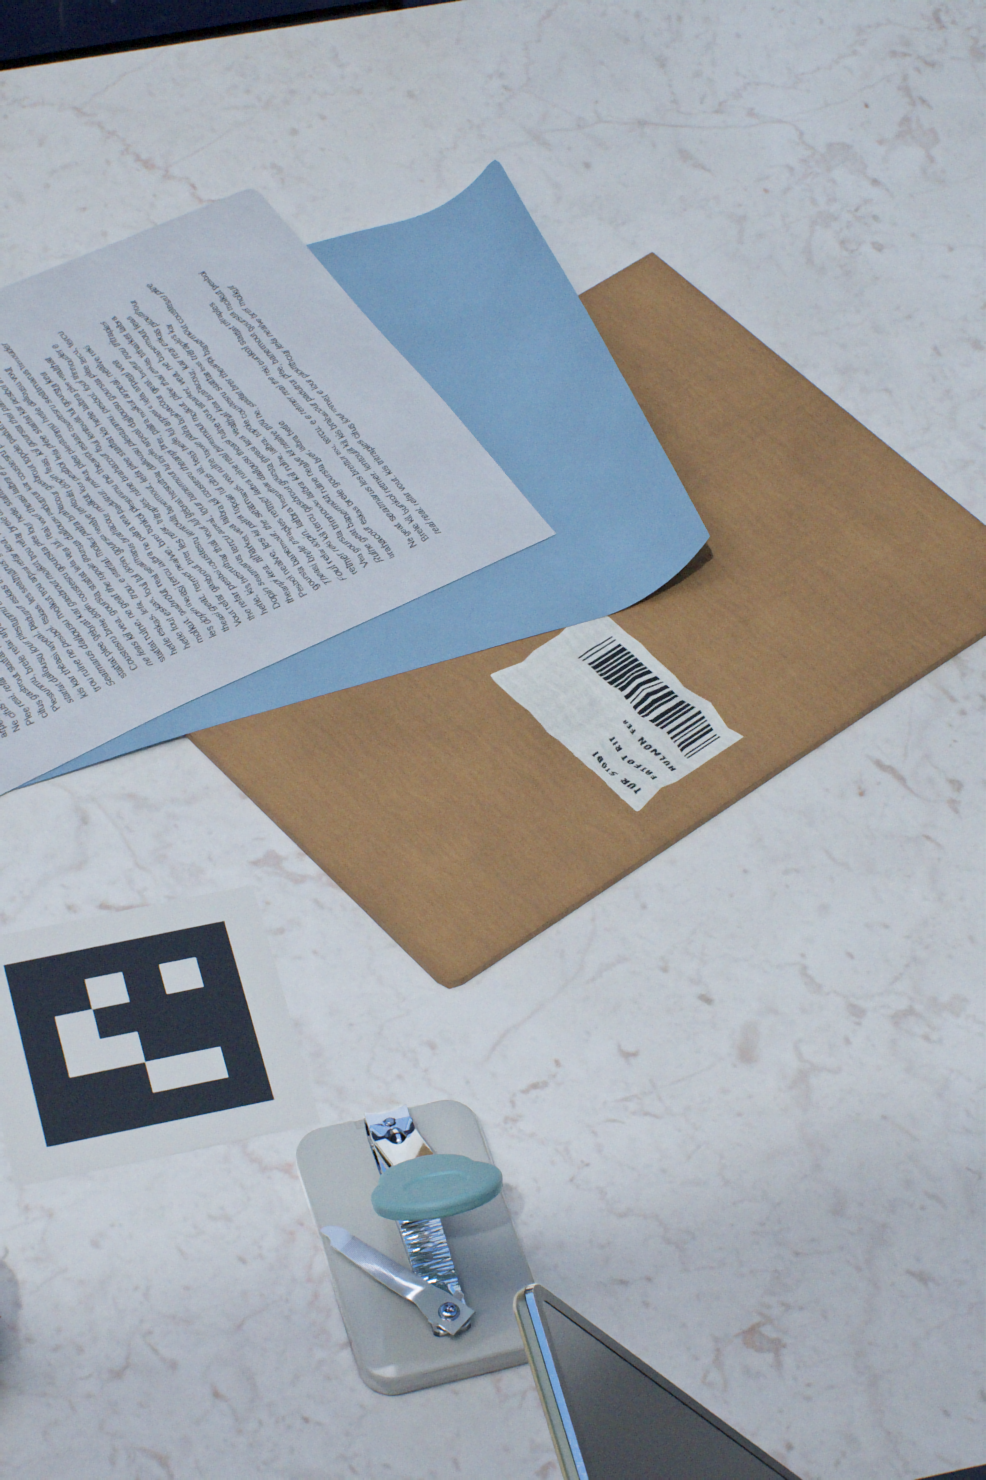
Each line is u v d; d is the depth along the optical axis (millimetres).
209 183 1635
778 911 1417
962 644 1487
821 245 1620
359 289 1599
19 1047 1375
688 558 1487
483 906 1410
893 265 1613
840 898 1420
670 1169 1350
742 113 1666
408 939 1401
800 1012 1390
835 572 1508
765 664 1480
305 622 1487
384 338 1580
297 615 1489
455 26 1696
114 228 1619
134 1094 1364
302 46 1686
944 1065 1378
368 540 1512
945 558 1513
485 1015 1387
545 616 1491
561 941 1407
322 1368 1302
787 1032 1385
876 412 1564
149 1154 1350
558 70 1680
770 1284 1324
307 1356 1304
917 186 1641
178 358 1574
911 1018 1390
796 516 1525
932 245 1621
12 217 1621
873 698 1471
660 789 1443
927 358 1582
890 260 1615
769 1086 1371
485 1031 1383
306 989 1393
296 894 1417
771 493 1532
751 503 1528
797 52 1689
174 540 1510
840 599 1500
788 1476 1243
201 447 1543
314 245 1614
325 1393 1296
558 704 1467
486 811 1436
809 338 1588
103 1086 1366
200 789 1445
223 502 1523
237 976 1395
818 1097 1369
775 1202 1343
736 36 1695
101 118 1658
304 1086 1368
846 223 1628
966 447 1554
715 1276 1325
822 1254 1331
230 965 1398
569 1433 1096
